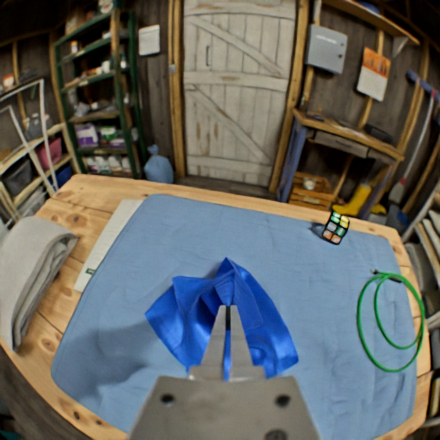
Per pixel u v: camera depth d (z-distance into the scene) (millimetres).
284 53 1081
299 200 1627
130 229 394
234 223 422
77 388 147
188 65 1310
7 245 254
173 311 271
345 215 1569
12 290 188
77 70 1255
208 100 1518
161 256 346
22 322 174
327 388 175
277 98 1387
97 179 547
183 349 227
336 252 369
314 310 278
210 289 260
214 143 1842
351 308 273
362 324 246
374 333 228
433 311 633
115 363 199
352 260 353
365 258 355
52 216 412
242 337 120
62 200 466
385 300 273
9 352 125
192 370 78
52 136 1609
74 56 920
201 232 399
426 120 798
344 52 805
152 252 353
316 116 1146
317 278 322
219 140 1808
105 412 133
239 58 1200
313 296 298
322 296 297
